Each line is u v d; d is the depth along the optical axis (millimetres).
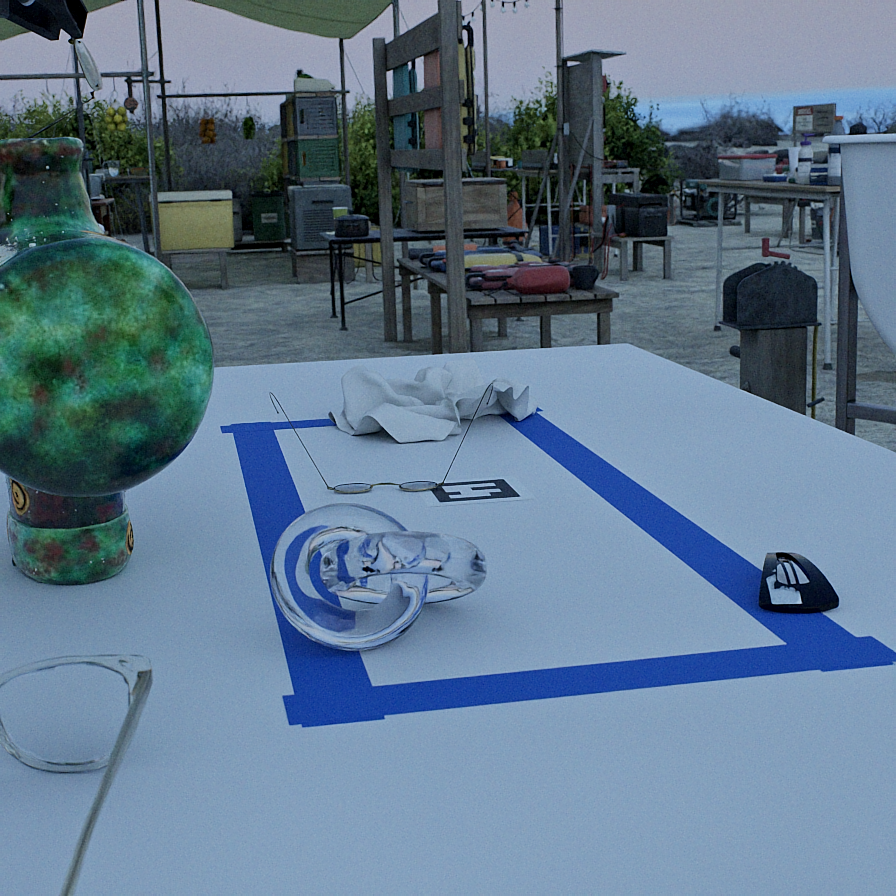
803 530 869
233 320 8696
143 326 734
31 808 531
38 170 776
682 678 637
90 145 21161
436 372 1257
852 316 2487
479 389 1183
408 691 632
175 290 741
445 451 1126
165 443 752
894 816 503
